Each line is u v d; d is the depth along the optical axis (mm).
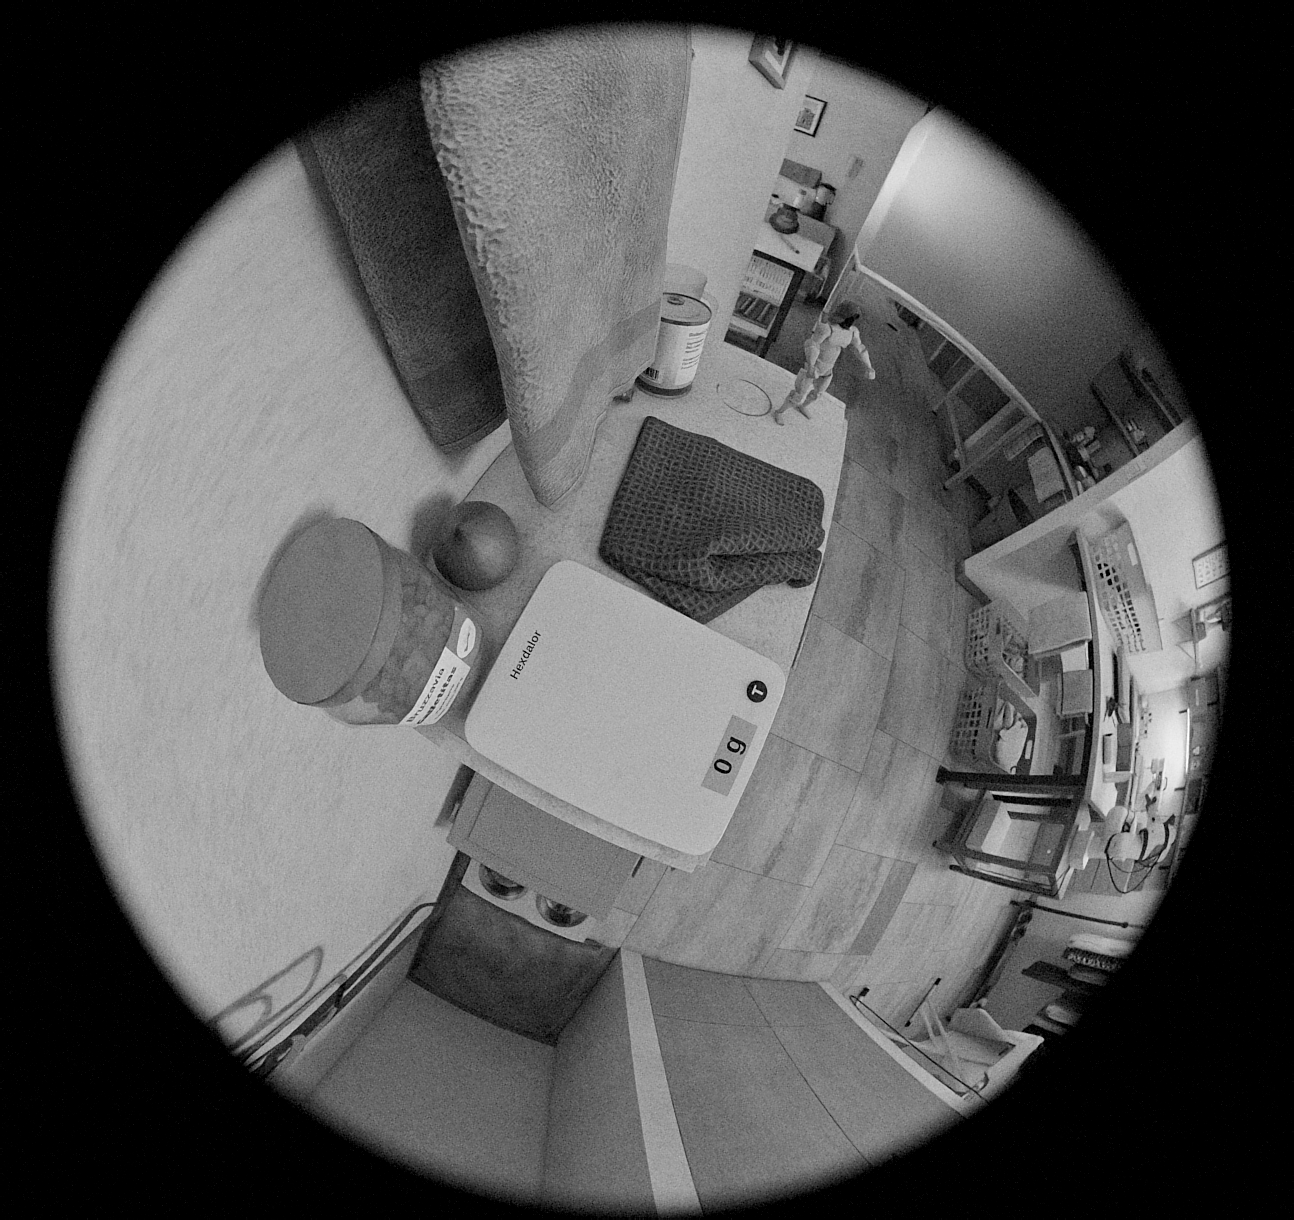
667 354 300
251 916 110
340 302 88
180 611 73
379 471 191
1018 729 949
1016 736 947
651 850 246
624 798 239
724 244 488
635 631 271
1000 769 941
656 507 305
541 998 710
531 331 112
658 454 330
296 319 72
